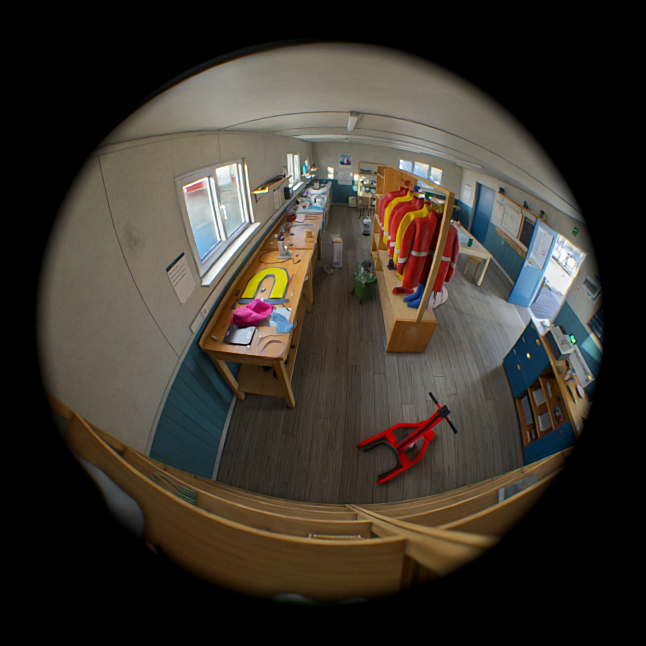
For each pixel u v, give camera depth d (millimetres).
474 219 5278
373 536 428
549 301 3292
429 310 2297
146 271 877
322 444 1801
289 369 2150
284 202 3457
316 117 1223
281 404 2104
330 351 2571
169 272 1080
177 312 1210
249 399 2136
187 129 707
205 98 363
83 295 443
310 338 2719
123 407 669
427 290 1860
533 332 1541
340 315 2992
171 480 514
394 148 5063
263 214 2576
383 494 1393
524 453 1160
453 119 555
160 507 223
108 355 616
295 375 2350
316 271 3781
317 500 1398
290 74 324
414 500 1214
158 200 820
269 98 579
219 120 780
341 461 1673
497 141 548
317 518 723
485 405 1865
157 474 500
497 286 3565
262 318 1610
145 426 811
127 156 432
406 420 1914
